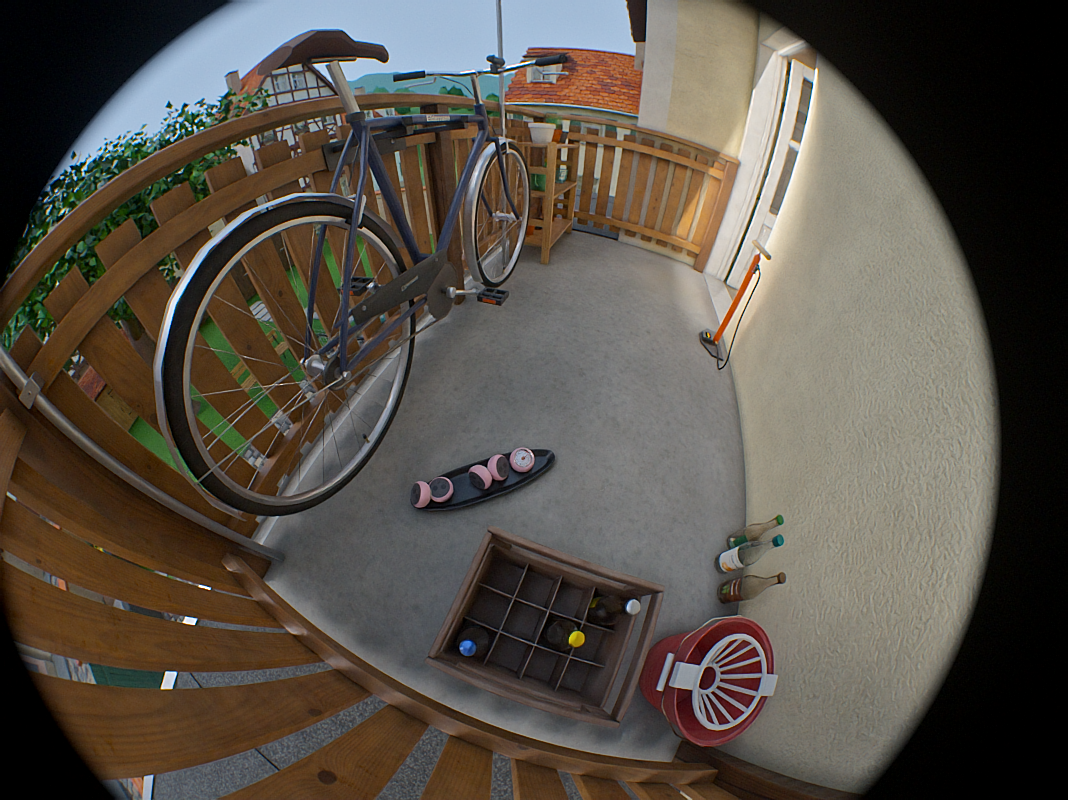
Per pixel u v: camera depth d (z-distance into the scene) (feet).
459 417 3.364
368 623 2.225
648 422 3.251
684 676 1.223
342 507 2.821
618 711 1.166
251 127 0.765
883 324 0.786
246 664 0.911
